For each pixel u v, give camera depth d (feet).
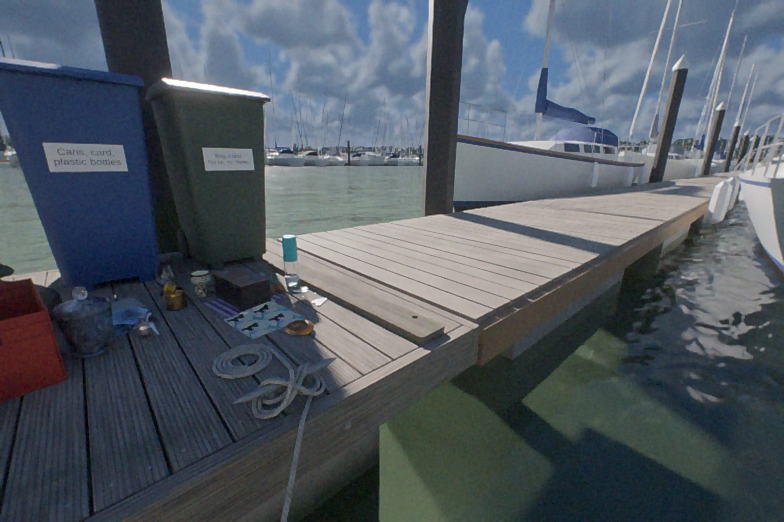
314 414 2.829
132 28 6.509
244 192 6.448
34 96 4.404
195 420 2.749
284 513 2.246
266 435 2.607
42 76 4.402
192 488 2.236
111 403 2.929
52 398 2.979
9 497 2.117
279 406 2.773
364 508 4.313
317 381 3.139
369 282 5.876
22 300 3.803
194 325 4.302
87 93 4.707
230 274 4.994
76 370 3.371
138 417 2.775
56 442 2.524
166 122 5.874
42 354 3.059
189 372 3.360
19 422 2.710
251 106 6.144
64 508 2.054
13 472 2.283
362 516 4.321
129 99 5.005
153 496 2.130
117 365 3.460
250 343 3.898
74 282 5.161
